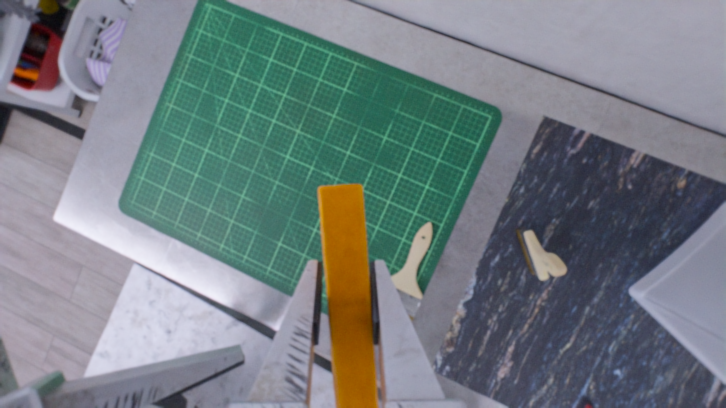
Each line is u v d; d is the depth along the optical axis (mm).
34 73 1675
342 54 762
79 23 1529
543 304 712
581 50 600
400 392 131
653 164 685
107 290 1942
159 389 157
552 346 710
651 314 686
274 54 782
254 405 124
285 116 779
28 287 2006
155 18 821
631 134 691
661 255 684
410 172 744
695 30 453
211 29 801
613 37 533
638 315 689
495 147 724
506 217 721
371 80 754
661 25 469
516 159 719
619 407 694
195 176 806
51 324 1988
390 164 749
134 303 917
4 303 2027
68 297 1973
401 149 746
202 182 804
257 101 787
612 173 695
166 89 815
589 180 700
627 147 691
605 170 697
